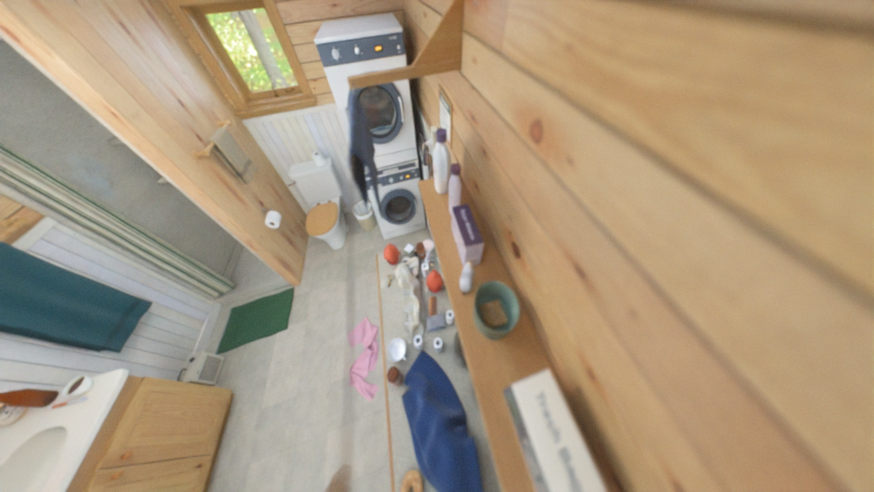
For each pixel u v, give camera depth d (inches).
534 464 15.81
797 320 6.85
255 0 61.09
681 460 11.23
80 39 37.96
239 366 74.22
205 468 55.51
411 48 67.25
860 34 5.23
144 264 65.02
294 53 67.61
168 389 51.21
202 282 76.54
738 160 7.39
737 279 7.96
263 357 75.53
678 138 8.82
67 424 39.03
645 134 9.94
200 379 66.67
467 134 33.10
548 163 16.68
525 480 17.19
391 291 48.27
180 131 52.70
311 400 67.39
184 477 51.05
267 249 75.47
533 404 16.49
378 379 69.79
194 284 75.74
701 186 8.64
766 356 7.64
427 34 44.82
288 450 60.75
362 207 106.29
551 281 19.31
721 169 7.82
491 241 31.26
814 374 6.73
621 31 10.07
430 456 28.90
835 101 5.60
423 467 29.88
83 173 56.54
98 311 52.60
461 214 28.66
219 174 61.61
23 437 38.24
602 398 15.95
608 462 16.68
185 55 58.31
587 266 14.87
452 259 29.79
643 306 11.60
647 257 10.91
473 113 29.20
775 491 8.08
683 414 10.70
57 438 40.71
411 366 39.06
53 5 35.50
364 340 76.93
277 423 64.46
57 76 36.13
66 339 47.03
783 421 7.69
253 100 75.49
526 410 16.30
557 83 14.31
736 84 7.11
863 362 5.92
